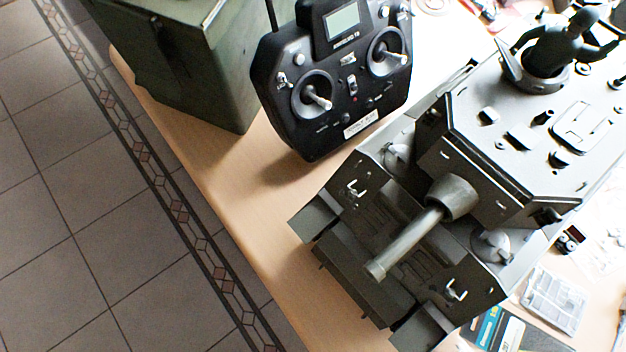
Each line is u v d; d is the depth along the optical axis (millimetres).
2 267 1093
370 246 305
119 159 1236
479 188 226
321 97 353
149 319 1040
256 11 327
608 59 256
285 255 378
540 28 228
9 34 1443
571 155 226
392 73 382
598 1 461
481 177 224
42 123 1287
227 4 268
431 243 265
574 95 244
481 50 335
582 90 245
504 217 221
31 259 1103
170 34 284
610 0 461
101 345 1013
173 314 1045
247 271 1094
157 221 1152
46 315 1042
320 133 373
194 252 1115
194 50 291
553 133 232
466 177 229
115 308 1050
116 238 1130
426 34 497
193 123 439
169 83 336
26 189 1190
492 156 226
